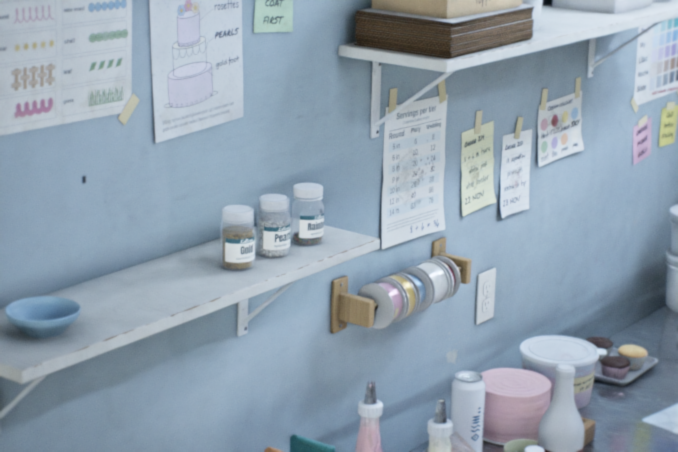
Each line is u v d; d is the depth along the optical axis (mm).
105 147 2331
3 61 2136
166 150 2443
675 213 3857
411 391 3185
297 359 2836
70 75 2244
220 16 2487
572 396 2727
